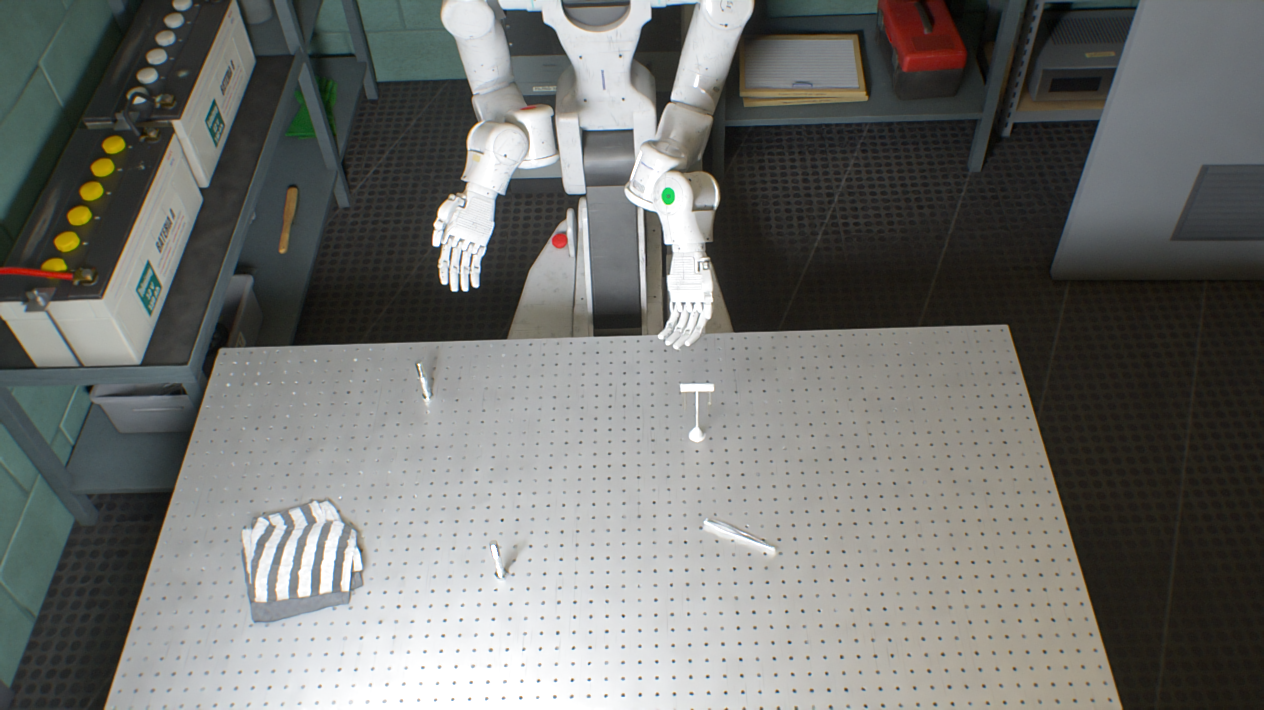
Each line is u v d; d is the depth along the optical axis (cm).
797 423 194.5
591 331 246.2
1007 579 173.4
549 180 342.5
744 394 199.0
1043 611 169.7
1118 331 301.5
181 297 243.5
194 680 166.7
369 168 356.2
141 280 231.6
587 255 240.0
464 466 190.6
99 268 219.5
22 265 220.7
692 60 204.9
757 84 335.2
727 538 179.8
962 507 182.3
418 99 379.3
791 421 194.7
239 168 271.7
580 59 207.9
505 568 177.5
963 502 182.8
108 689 243.4
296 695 164.6
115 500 275.8
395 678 165.9
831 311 309.6
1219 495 266.7
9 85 249.1
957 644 166.6
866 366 202.3
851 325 306.0
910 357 203.3
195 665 168.3
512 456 191.7
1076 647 165.7
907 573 174.6
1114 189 288.4
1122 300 308.8
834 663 165.3
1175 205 291.9
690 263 181.5
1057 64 342.6
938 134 358.4
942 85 331.1
